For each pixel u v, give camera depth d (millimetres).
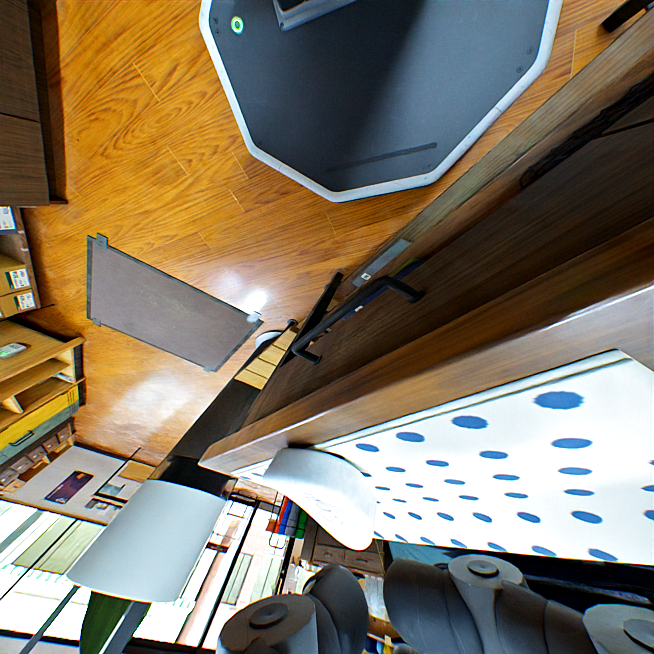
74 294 1279
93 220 933
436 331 96
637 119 116
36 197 790
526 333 65
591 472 108
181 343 1415
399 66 363
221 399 817
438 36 337
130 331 1424
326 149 450
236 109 434
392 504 212
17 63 555
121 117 677
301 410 142
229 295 1081
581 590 210
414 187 529
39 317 1506
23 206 779
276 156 473
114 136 714
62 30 575
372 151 440
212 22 366
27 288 1176
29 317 1528
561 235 97
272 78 397
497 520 168
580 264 66
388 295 211
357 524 135
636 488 111
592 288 58
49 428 2221
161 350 1518
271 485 134
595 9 430
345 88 390
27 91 600
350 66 372
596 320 58
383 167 454
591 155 124
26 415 1706
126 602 1077
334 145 444
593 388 72
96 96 654
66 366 1684
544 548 157
